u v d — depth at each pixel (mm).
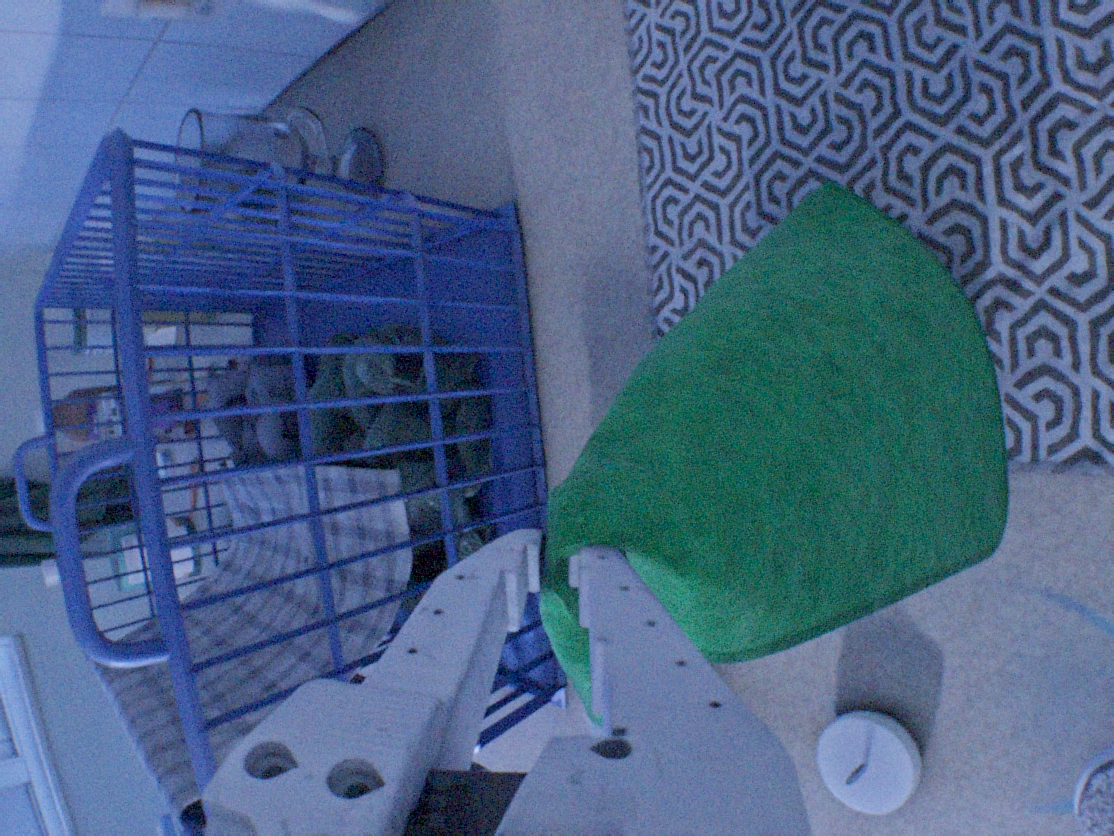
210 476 309
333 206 643
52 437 678
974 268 261
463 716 105
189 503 1149
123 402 728
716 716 94
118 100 647
